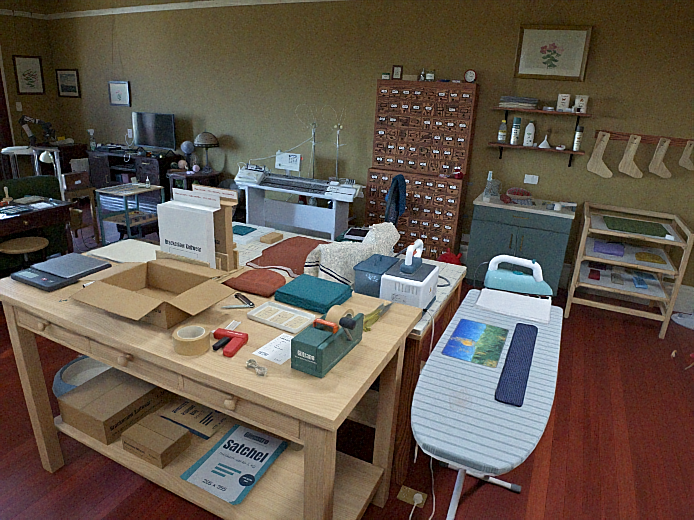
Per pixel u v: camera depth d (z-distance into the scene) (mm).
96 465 2043
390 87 4337
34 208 3401
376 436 1820
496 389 1259
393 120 4416
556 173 4093
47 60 6440
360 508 1657
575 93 3846
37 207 3406
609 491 2039
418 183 4381
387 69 4476
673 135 3622
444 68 4247
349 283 2071
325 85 4799
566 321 3674
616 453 2274
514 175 4255
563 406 2630
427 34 4222
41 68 6365
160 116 5642
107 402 1944
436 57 4248
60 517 1772
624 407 2636
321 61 4742
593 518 1898
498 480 2055
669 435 2409
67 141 6628
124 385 2063
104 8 5788
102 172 6045
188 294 1483
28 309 1565
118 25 5765
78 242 4889
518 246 3945
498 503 1966
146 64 5746
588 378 2912
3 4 5751
